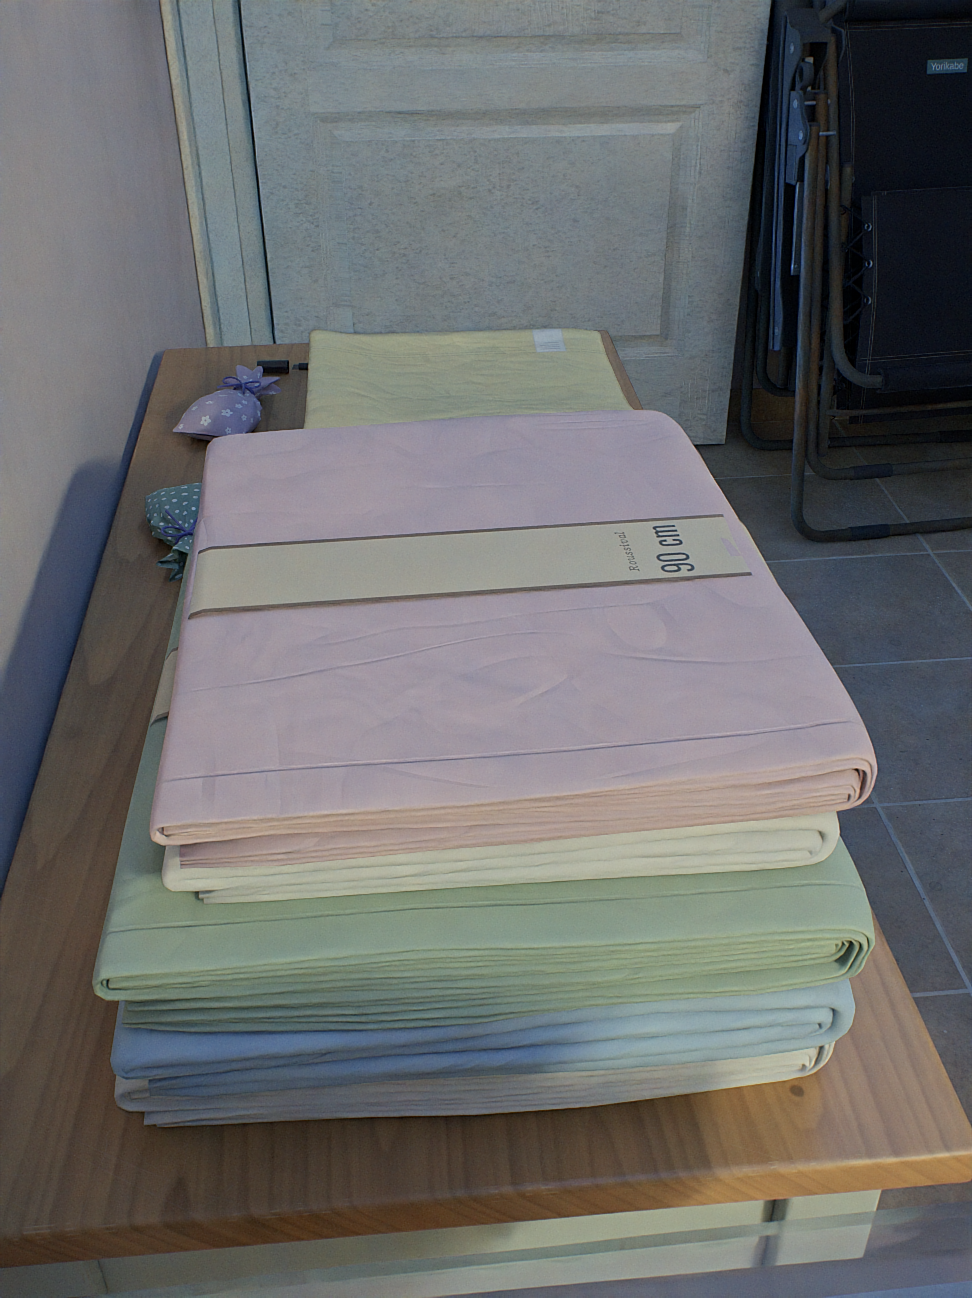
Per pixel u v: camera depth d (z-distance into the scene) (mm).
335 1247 558
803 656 508
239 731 476
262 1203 492
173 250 1382
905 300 2278
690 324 2607
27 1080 539
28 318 790
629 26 2292
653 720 478
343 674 504
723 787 458
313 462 655
